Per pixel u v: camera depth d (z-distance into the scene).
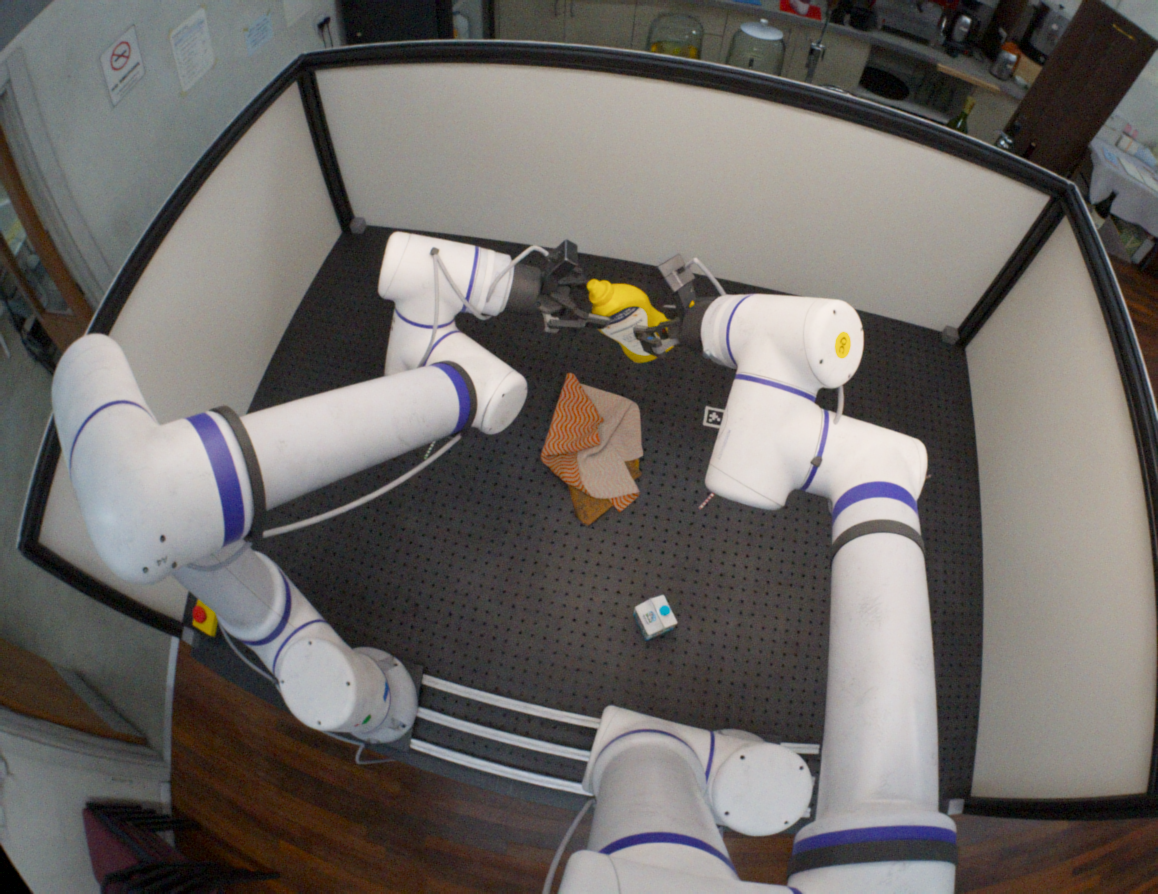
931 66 3.316
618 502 1.275
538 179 1.386
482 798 1.621
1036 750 0.885
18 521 1.389
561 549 1.213
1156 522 0.726
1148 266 3.729
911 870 0.283
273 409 0.499
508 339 1.437
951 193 1.238
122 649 1.433
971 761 1.079
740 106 1.147
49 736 0.544
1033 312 1.284
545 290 0.886
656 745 0.717
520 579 1.169
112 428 0.305
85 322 1.126
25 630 1.120
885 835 0.310
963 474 1.437
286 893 1.170
